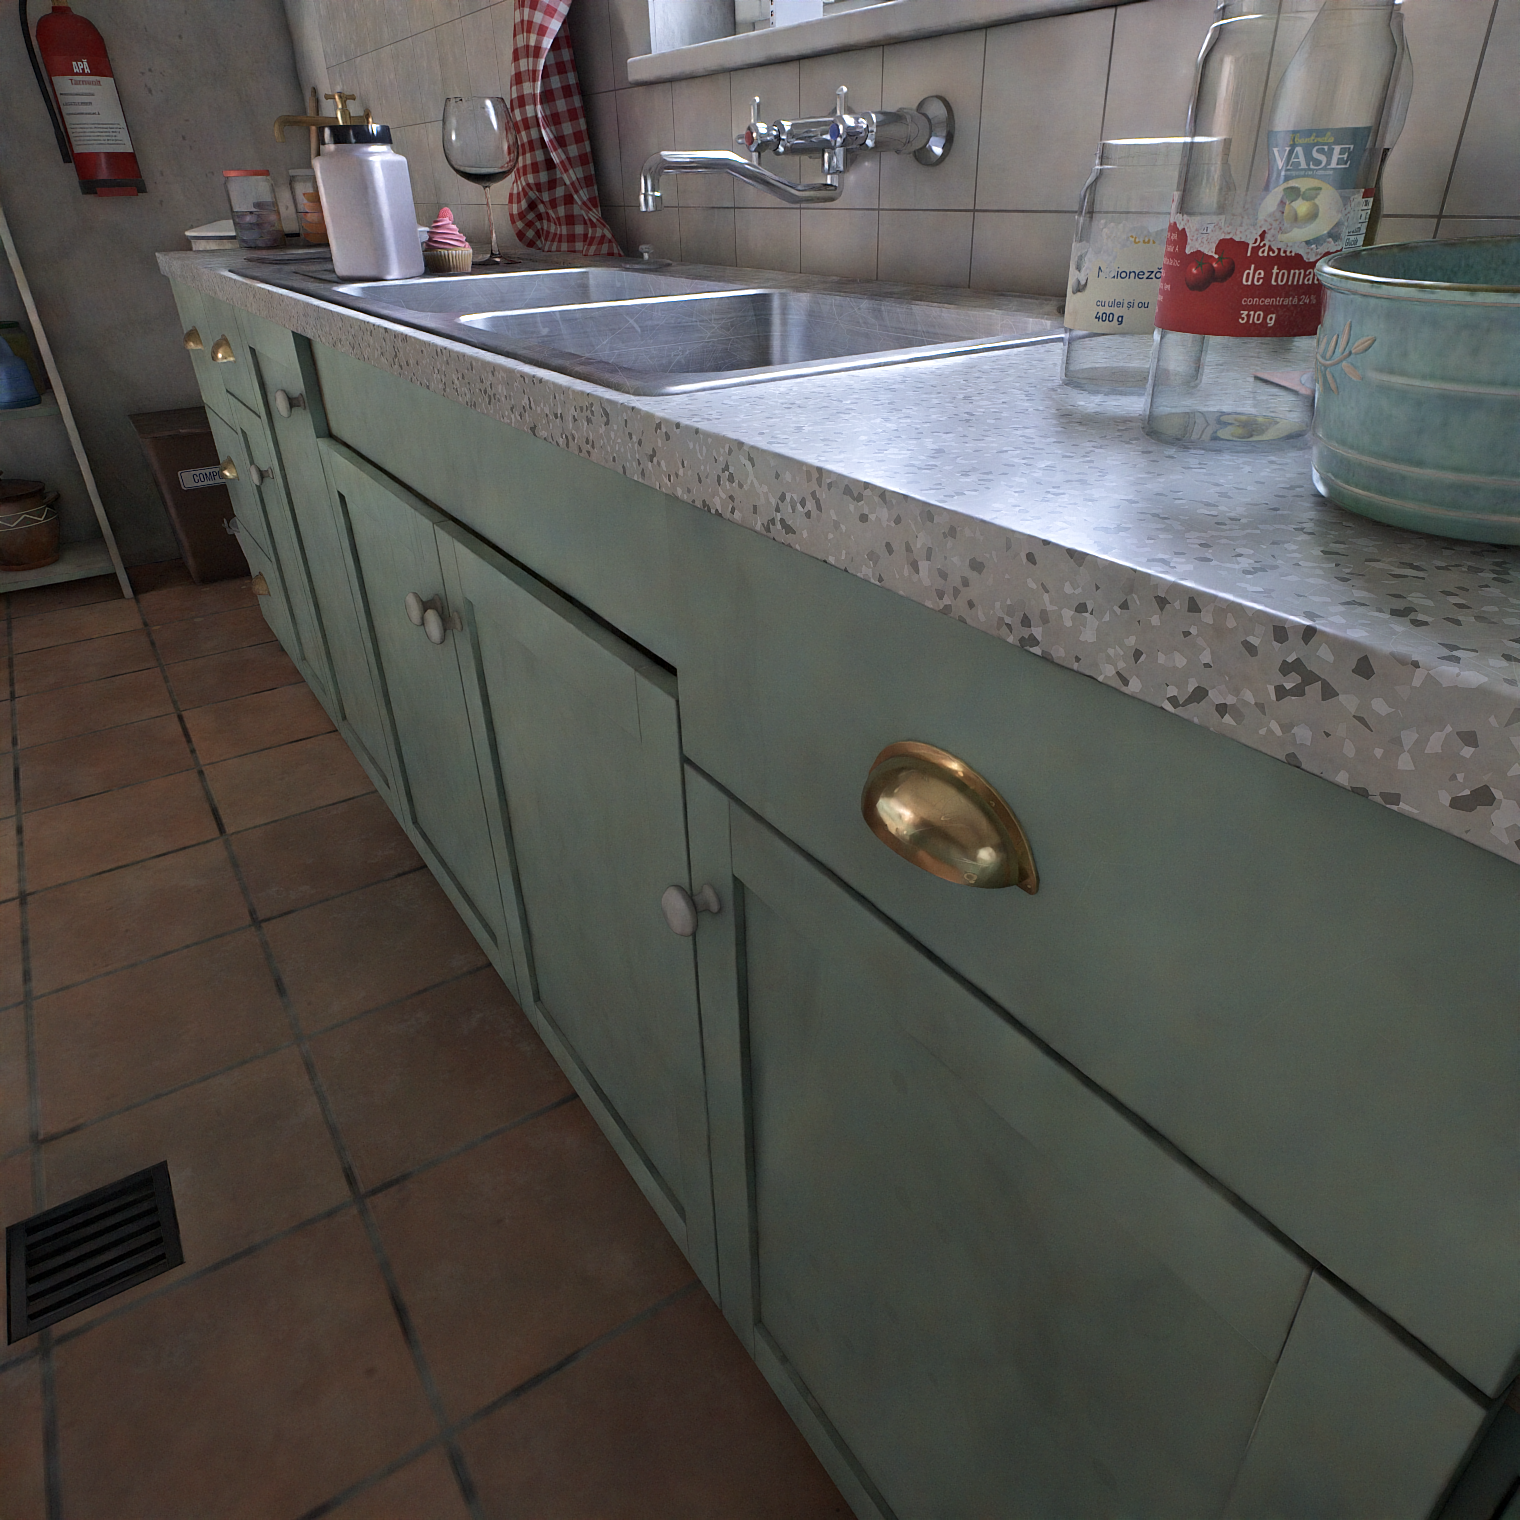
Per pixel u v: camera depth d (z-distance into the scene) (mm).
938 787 417
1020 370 618
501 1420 949
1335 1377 348
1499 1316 291
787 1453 918
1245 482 389
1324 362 342
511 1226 1125
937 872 413
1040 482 396
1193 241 402
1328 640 264
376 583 1316
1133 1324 445
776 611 506
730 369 1094
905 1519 728
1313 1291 345
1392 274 372
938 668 415
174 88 2767
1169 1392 438
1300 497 370
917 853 418
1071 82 899
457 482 944
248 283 1356
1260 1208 354
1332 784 287
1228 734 297
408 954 1527
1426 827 268
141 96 2734
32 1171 1204
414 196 2364
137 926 1602
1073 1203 456
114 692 2356
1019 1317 522
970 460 429
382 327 896
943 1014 486
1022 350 687
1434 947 275
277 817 1870
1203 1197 376
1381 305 307
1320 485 360
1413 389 308
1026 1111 452
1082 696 355
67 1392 980
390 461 1124
